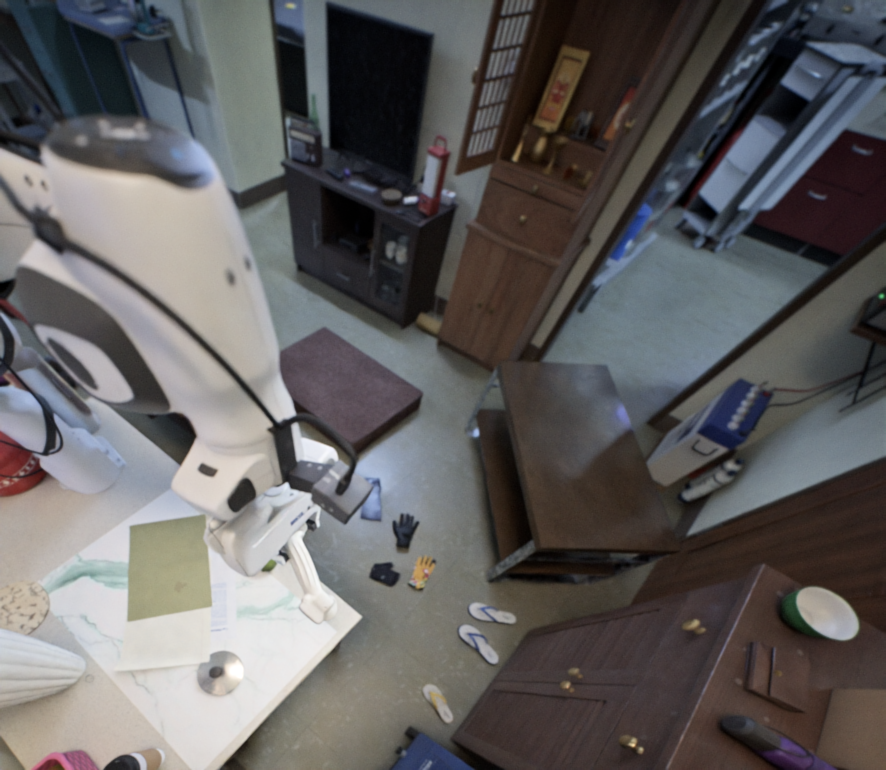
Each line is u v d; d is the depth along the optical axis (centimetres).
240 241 14.8
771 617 59.0
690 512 167.9
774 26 174.7
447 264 204.7
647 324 233.6
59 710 61.3
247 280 15.6
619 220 147.0
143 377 18.6
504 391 142.2
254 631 67.9
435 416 193.7
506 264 160.7
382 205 175.4
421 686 136.4
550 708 87.5
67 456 69.3
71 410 78.6
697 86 114.2
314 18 163.7
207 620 68.3
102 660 64.8
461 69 145.2
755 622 58.6
